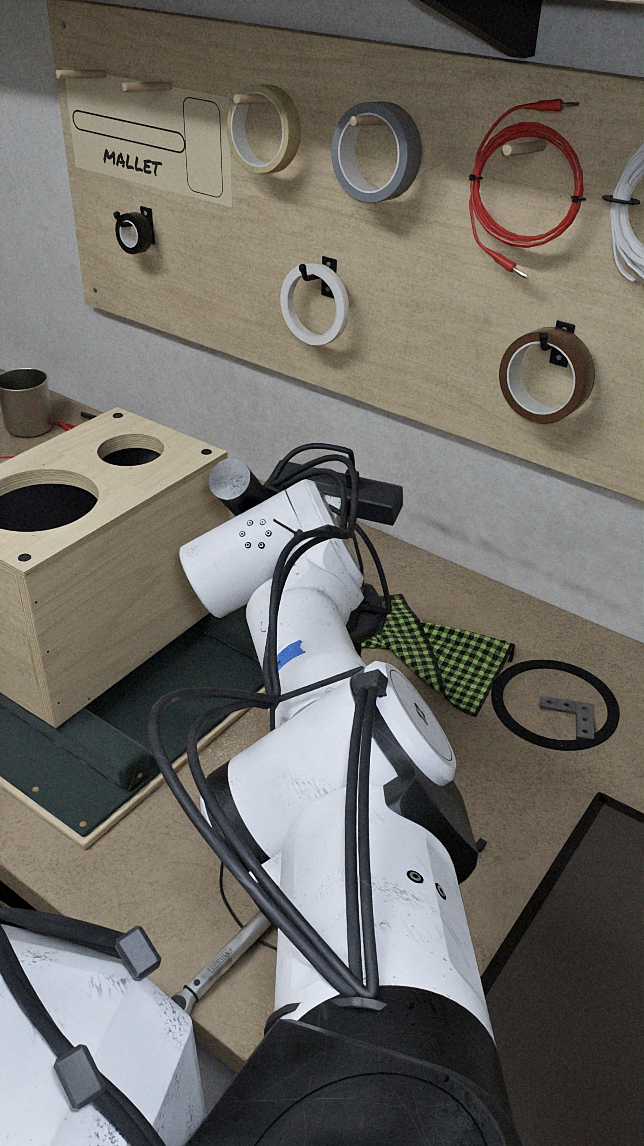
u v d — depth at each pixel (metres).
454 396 1.166
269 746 0.524
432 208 1.065
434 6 0.796
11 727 1.022
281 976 0.402
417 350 1.167
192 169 1.246
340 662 0.599
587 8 0.893
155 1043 0.336
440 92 0.996
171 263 1.352
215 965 0.809
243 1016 0.789
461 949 0.405
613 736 1.059
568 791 0.994
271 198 1.192
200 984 0.795
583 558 1.188
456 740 1.047
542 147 0.951
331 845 0.453
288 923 0.363
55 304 1.588
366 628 0.898
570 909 0.867
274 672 0.576
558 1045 0.766
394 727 0.492
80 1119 0.300
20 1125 0.293
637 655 1.171
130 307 1.448
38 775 0.969
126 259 1.404
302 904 0.427
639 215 0.933
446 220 1.061
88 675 0.984
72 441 1.046
